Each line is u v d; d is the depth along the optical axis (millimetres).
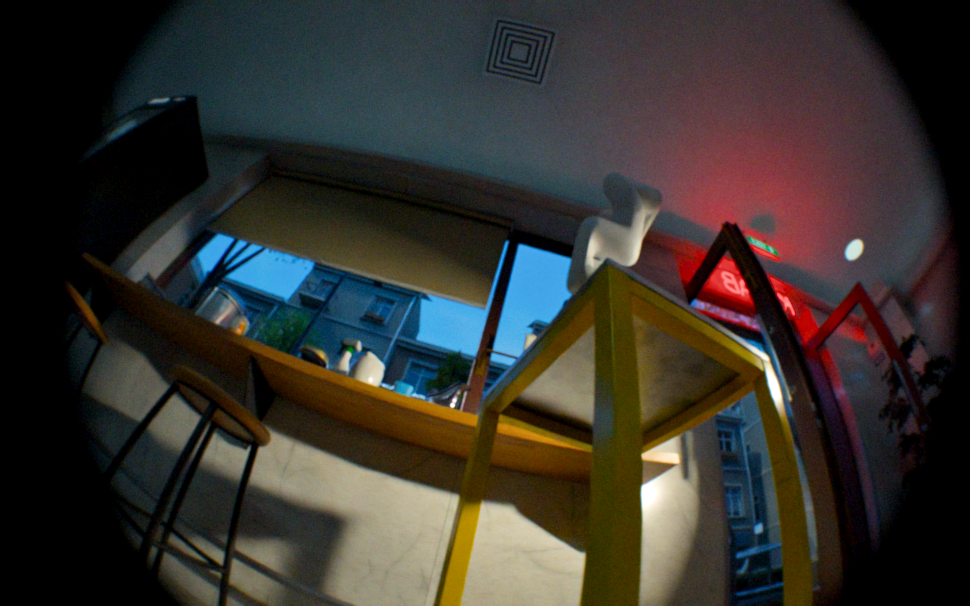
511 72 1965
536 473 1085
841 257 2306
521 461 1028
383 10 1735
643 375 598
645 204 919
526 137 2264
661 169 2244
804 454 846
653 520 1041
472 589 798
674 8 1503
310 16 1741
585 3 1602
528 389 674
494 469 1092
